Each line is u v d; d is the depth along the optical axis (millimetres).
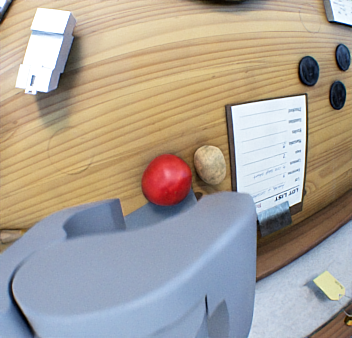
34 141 266
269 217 405
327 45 335
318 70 338
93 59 255
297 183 409
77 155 289
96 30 243
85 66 255
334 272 332
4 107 238
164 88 292
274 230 405
